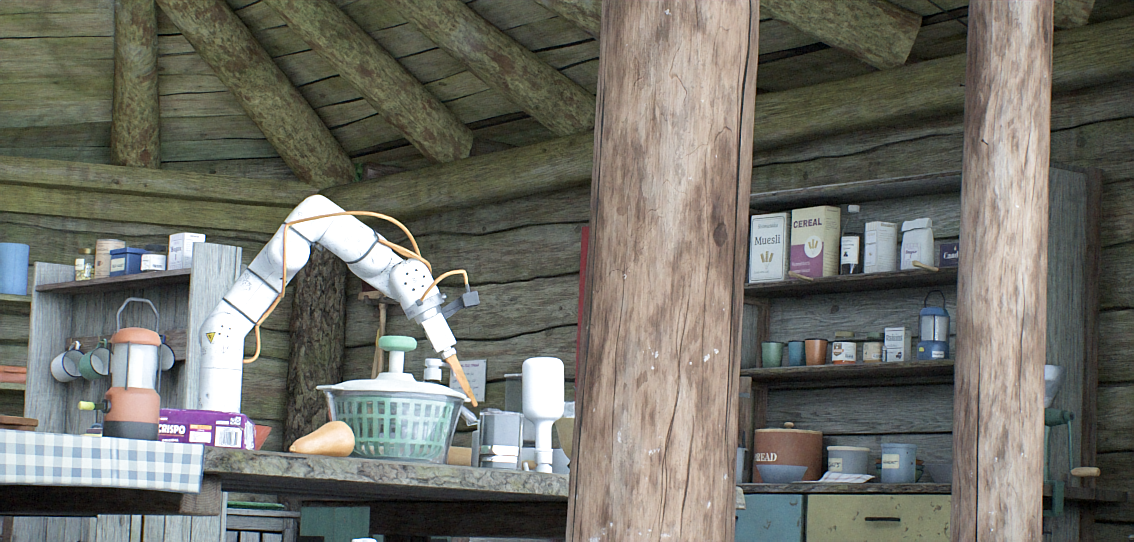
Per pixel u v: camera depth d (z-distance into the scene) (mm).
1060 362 8039
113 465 4647
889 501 8066
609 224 3890
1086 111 8272
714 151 3867
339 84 10629
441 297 5521
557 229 10133
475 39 9623
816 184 9117
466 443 10416
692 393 3824
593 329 3889
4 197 10712
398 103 10212
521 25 9723
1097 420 8118
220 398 5387
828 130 8889
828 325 8967
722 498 3837
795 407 9044
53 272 8451
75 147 10956
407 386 5121
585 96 9884
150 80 10435
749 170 3925
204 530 7699
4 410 10734
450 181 10301
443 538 9657
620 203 3882
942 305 8594
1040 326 6560
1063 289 8064
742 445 8731
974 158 6612
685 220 3848
